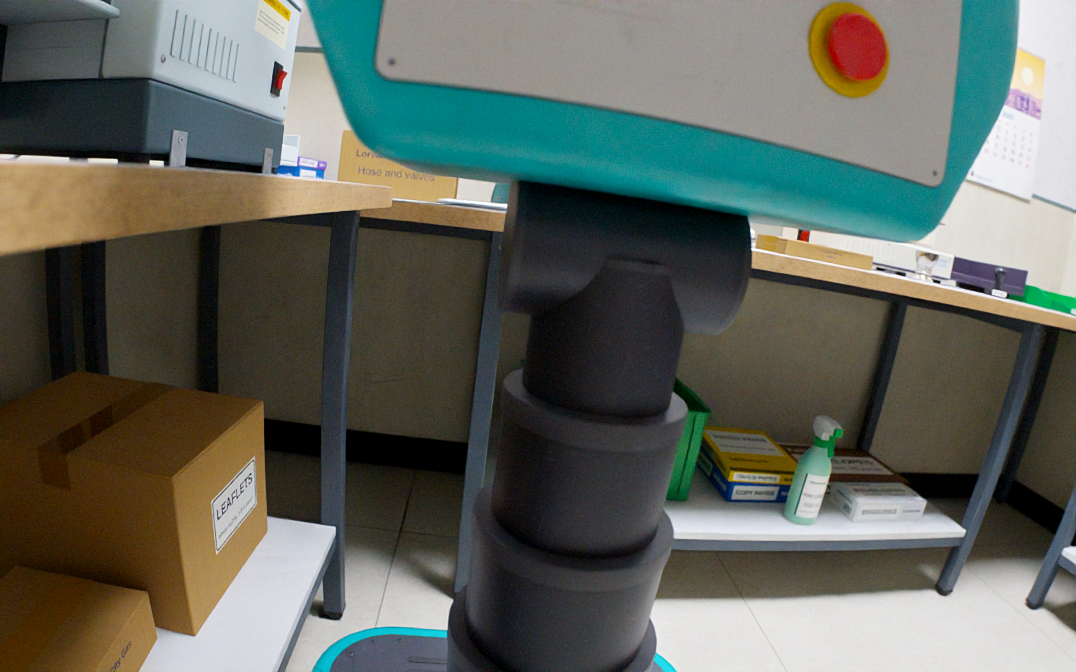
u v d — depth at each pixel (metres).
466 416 1.696
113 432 0.662
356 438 1.677
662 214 0.330
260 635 0.682
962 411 1.833
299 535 0.927
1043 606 1.219
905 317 1.726
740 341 1.702
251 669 0.621
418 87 0.230
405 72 0.226
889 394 1.788
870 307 1.708
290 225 1.529
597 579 0.344
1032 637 1.094
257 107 0.602
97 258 0.941
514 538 0.367
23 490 0.592
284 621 0.719
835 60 0.236
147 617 0.600
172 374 1.417
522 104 0.236
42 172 0.162
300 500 1.431
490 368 1.040
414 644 0.699
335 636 0.985
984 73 0.254
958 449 1.871
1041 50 1.532
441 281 1.598
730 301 0.341
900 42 0.244
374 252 1.565
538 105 0.237
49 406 0.689
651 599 0.386
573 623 0.353
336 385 0.916
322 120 1.468
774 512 1.281
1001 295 1.155
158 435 0.682
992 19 0.247
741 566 1.397
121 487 0.593
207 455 0.680
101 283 0.965
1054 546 1.179
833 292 1.687
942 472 1.888
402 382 1.659
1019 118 1.583
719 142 0.249
